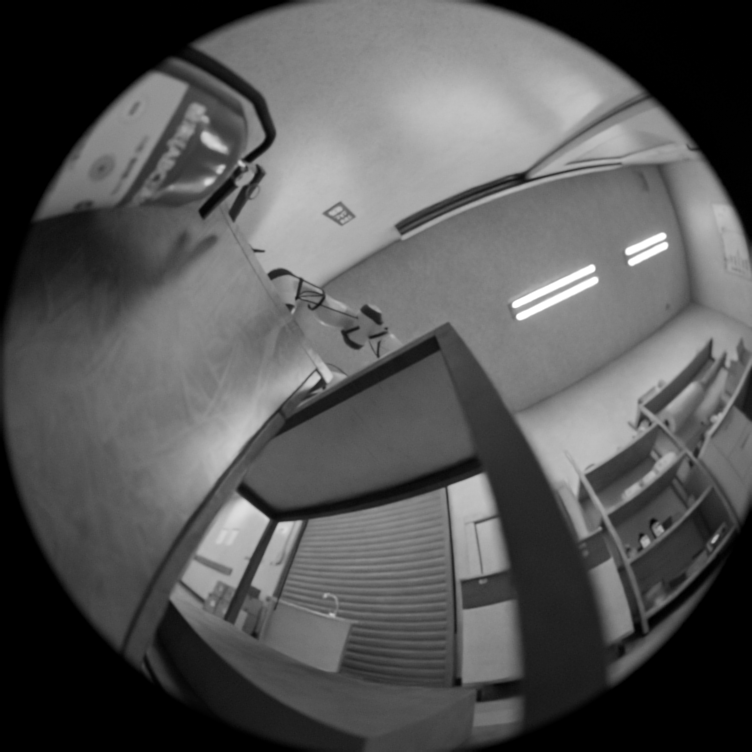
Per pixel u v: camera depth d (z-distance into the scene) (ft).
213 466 0.548
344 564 6.033
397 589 4.543
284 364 1.093
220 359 0.739
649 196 3.146
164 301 0.550
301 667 0.475
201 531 0.406
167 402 0.483
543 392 7.960
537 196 4.983
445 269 6.580
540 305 6.451
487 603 2.301
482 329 7.257
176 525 0.347
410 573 4.892
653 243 4.097
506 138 1.600
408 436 1.703
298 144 0.898
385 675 2.103
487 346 7.485
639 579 1.286
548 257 5.849
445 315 7.215
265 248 2.149
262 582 6.315
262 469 2.144
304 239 2.604
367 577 5.272
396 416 1.634
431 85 0.635
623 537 2.444
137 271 0.439
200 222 0.782
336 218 2.486
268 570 6.909
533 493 0.269
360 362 8.259
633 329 6.128
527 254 5.955
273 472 2.133
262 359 0.960
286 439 1.875
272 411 0.892
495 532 4.948
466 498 6.508
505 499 0.292
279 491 2.291
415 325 7.474
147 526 0.270
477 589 2.633
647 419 3.999
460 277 6.628
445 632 2.891
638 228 4.206
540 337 7.073
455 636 2.741
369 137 1.132
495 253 6.131
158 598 0.166
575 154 1.861
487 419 0.470
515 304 6.545
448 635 2.755
